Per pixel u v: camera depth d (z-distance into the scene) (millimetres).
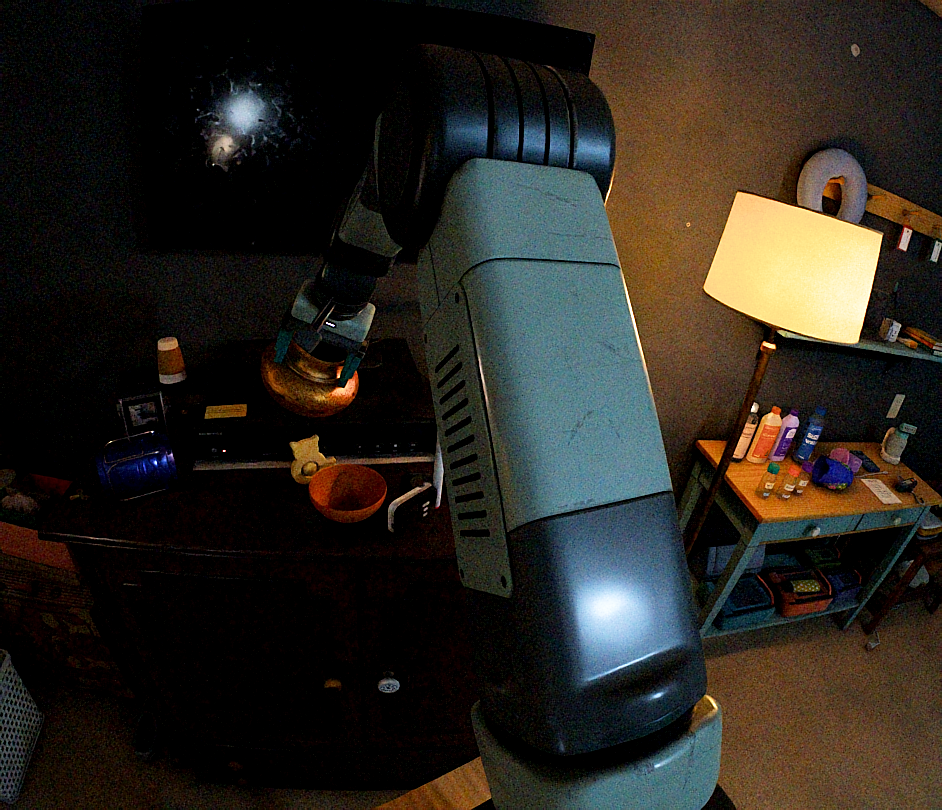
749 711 1533
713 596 1552
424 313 235
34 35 829
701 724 167
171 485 788
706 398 1627
